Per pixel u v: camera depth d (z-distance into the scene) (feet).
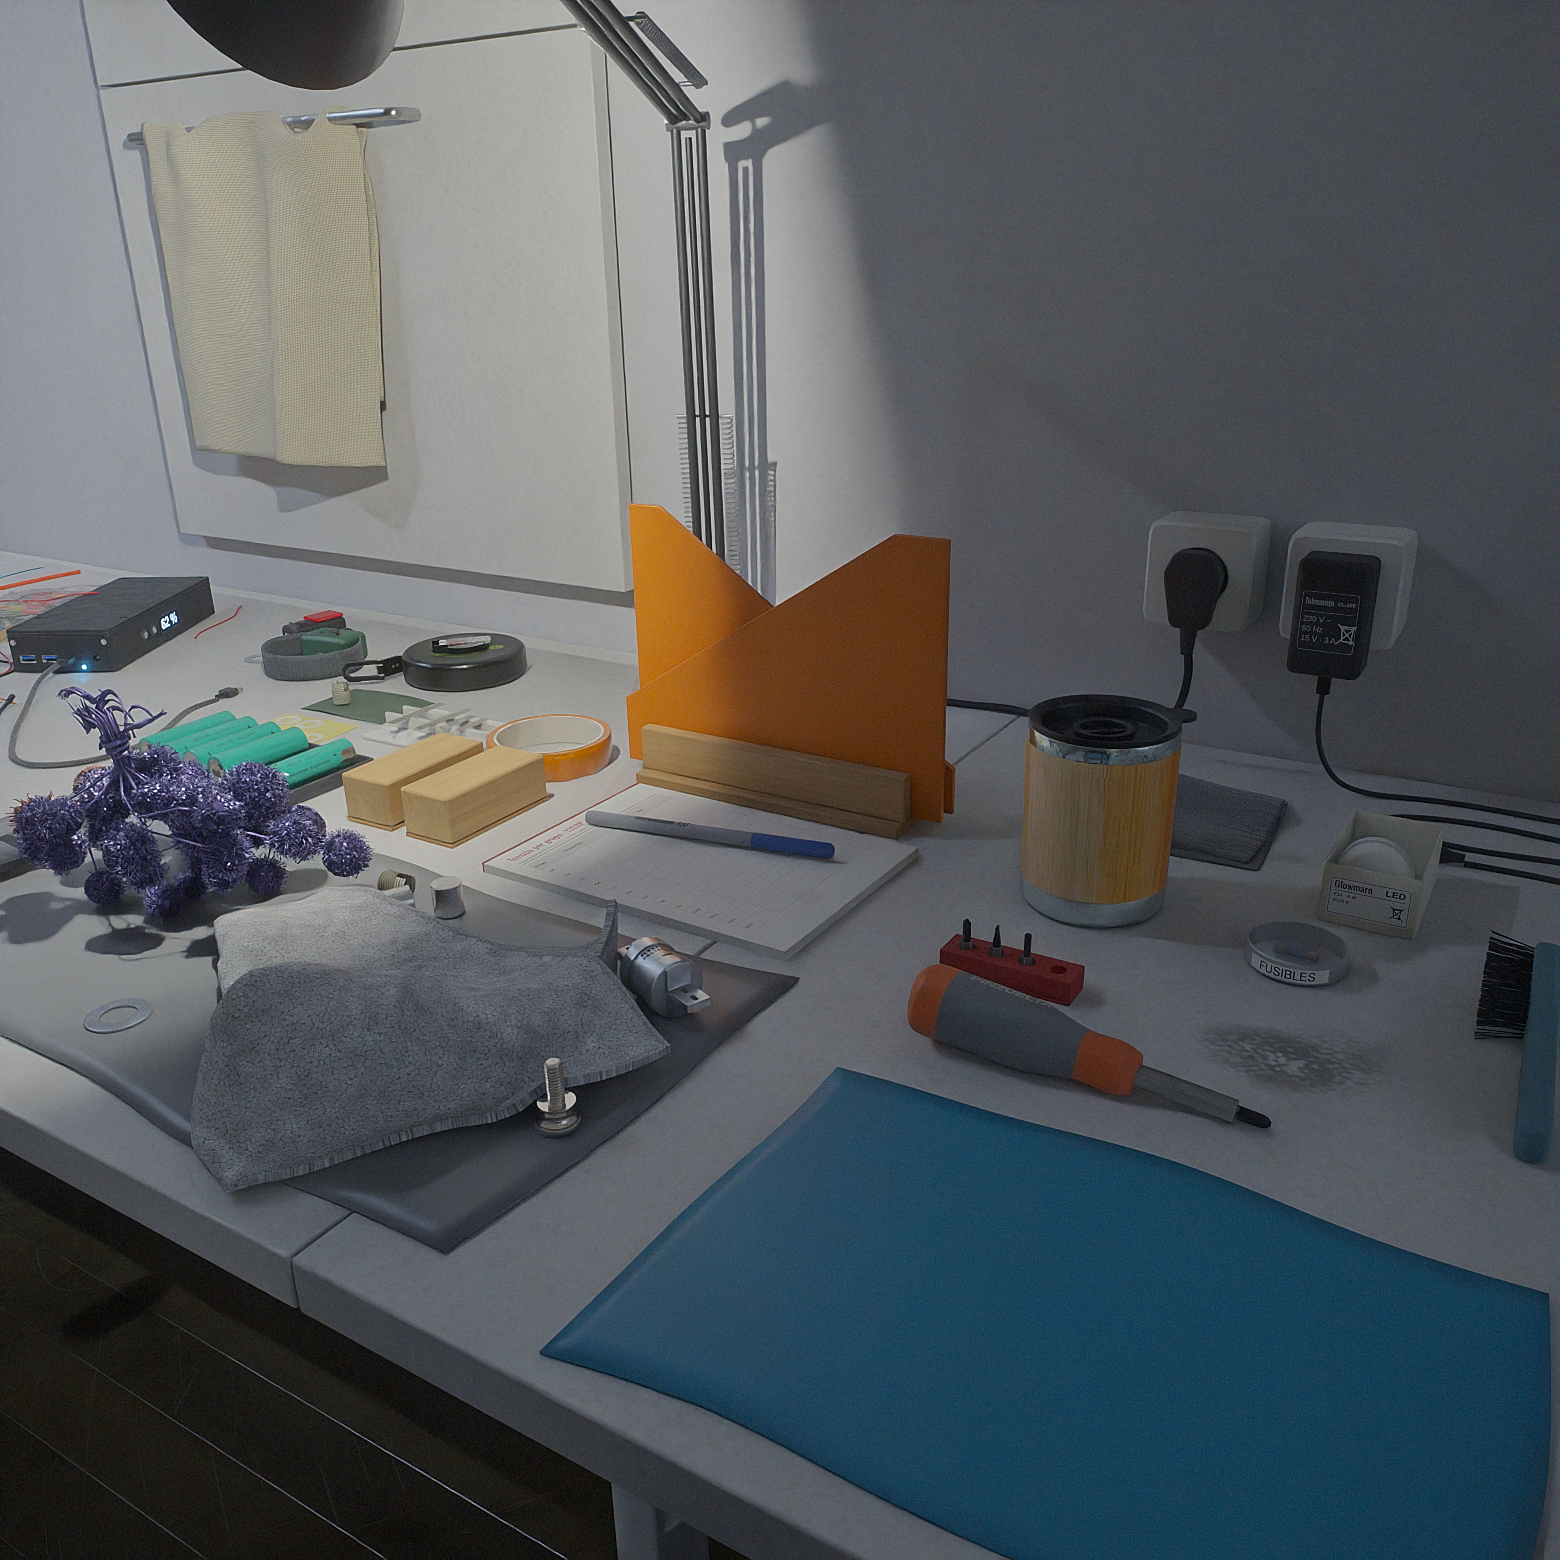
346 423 4.070
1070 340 3.042
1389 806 2.805
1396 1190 1.674
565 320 3.672
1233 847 2.598
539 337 3.737
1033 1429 1.340
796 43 3.154
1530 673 2.768
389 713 3.381
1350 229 2.680
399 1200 1.686
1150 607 2.997
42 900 2.506
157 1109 1.878
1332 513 2.869
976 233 3.076
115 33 4.226
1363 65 2.580
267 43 1.916
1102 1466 1.298
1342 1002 2.089
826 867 2.538
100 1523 4.056
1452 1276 1.525
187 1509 4.095
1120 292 2.951
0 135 4.798
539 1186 1.709
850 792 2.750
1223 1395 1.375
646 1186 1.710
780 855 2.592
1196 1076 1.911
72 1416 4.436
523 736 3.237
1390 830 2.486
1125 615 3.183
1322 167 2.671
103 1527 4.043
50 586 4.997
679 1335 1.466
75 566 5.321
